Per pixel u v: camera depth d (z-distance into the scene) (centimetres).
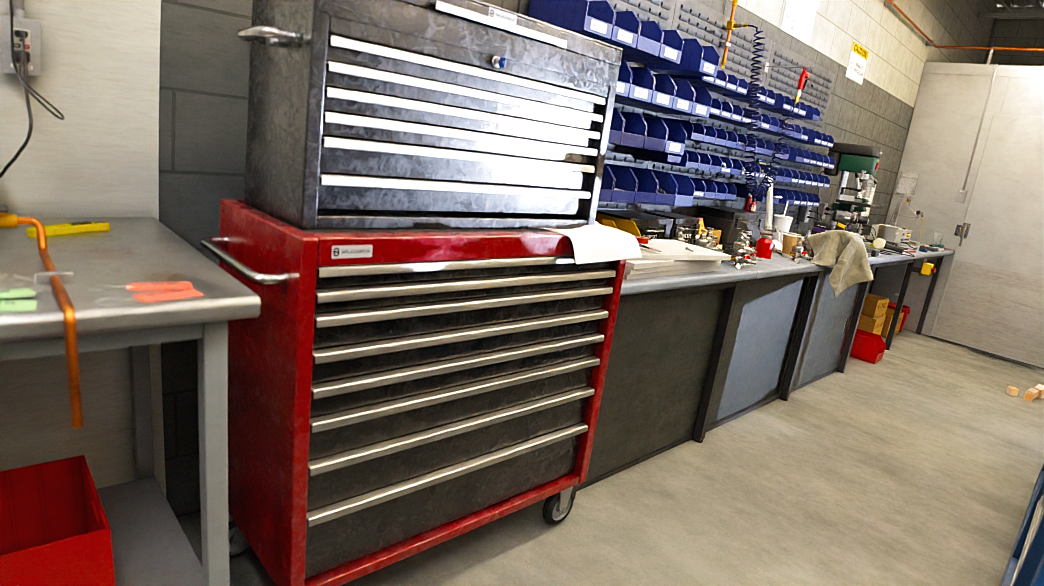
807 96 377.5
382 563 144.1
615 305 179.9
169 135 146.3
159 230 134.9
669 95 231.5
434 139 137.4
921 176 540.9
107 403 152.5
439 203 143.3
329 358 118.8
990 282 500.5
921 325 544.4
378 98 122.6
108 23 130.9
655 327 225.5
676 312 233.1
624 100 233.2
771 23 326.2
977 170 508.3
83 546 104.4
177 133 147.4
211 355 101.4
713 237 240.6
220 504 109.7
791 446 278.8
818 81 385.8
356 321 120.7
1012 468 283.6
